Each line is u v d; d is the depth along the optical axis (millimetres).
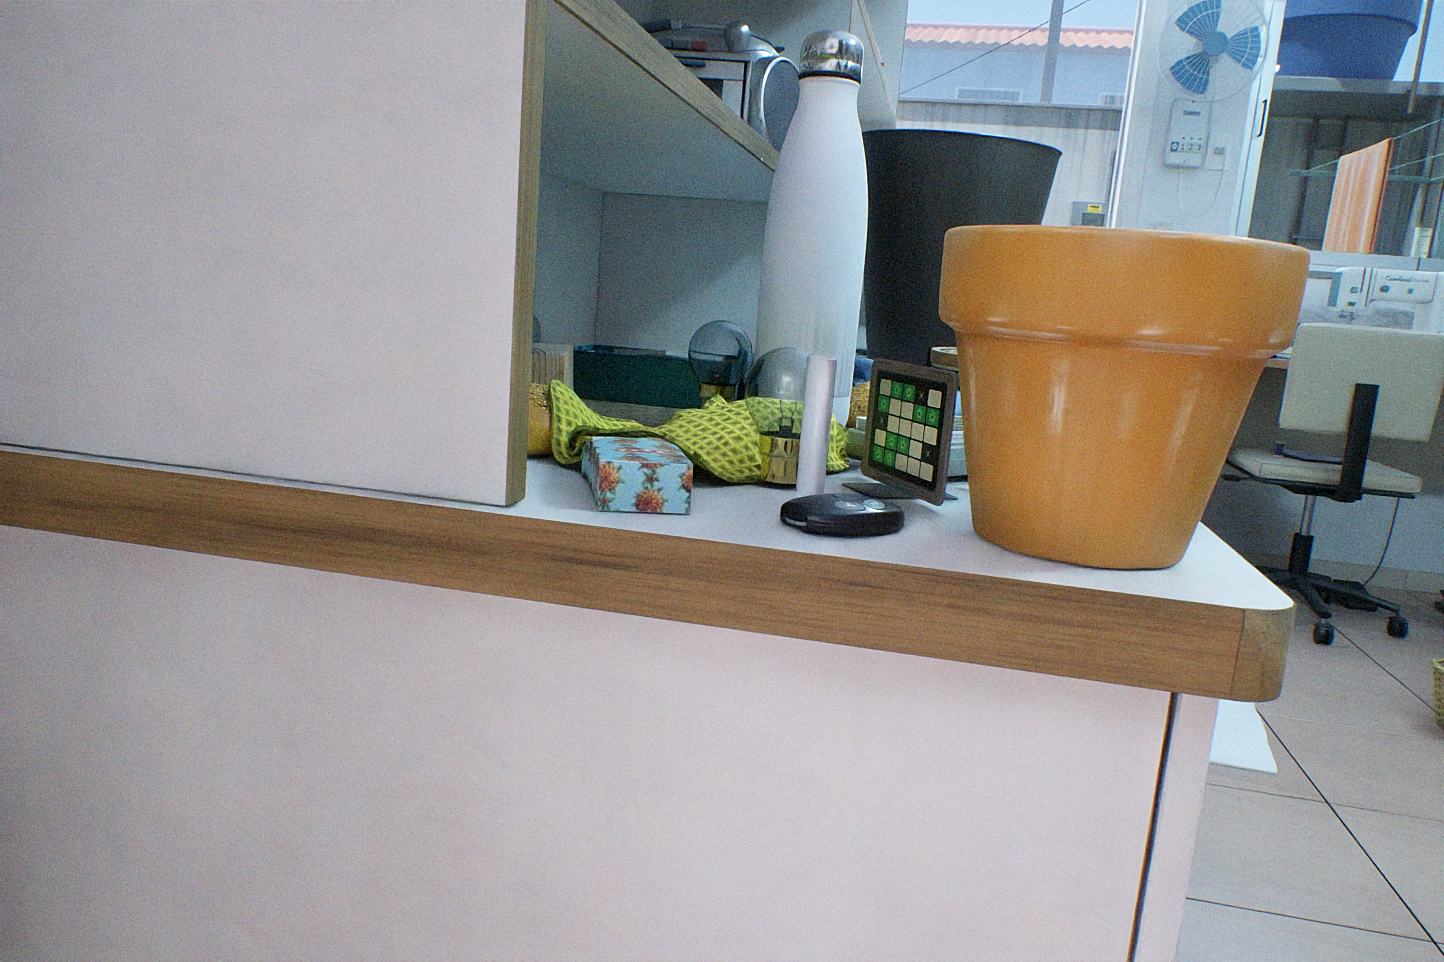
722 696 443
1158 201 3572
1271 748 2126
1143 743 410
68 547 501
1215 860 1659
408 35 415
